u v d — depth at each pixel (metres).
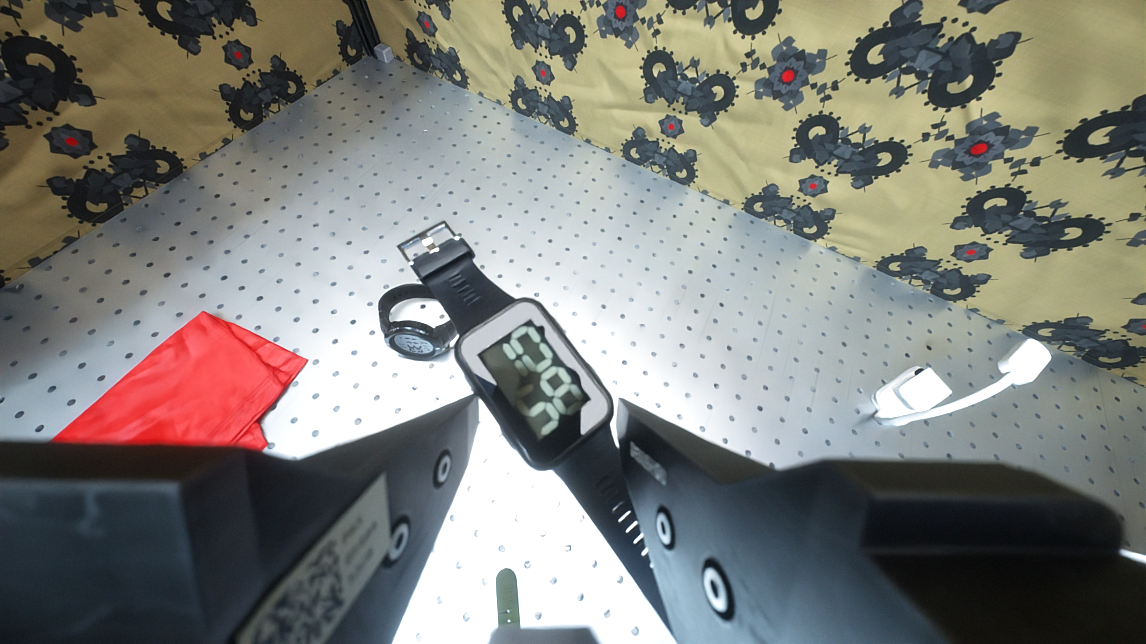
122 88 0.364
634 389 0.373
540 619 0.282
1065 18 0.258
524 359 0.100
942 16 0.284
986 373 0.425
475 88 0.551
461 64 0.528
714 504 0.058
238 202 0.426
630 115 0.469
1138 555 0.230
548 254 0.438
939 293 0.466
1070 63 0.273
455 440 0.087
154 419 0.309
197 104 0.420
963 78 0.305
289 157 0.465
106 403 0.306
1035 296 0.415
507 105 0.548
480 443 0.335
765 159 0.434
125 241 0.389
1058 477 0.377
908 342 0.434
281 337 0.360
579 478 0.107
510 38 0.462
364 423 0.332
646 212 0.485
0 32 0.294
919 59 0.308
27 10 0.300
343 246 0.414
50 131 0.337
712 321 0.419
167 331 0.351
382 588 0.060
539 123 0.544
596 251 0.447
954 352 0.434
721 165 0.465
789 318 0.432
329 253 0.408
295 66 0.492
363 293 0.390
